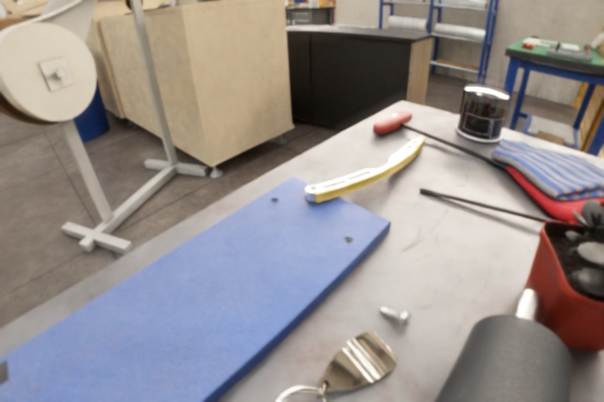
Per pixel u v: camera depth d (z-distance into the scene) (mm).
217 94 1622
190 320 173
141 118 2314
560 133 1900
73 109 1104
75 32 1097
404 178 324
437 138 387
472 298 194
